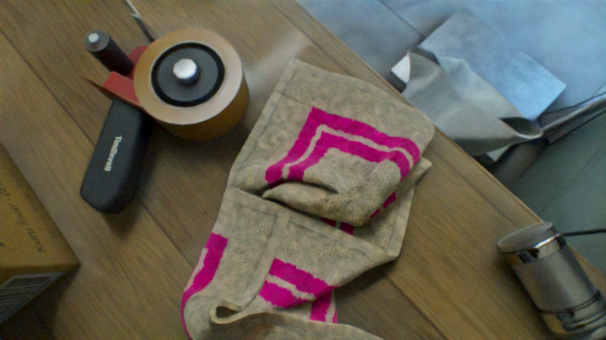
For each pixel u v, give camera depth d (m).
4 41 0.393
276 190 0.311
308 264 0.301
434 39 1.307
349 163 0.333
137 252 0.328
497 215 0.340
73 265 0.313
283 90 0.372
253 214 0.316
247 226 0.317
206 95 0.319
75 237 0.332
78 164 0.352
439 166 0.354
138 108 0.323
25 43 0.392
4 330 0.308
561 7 1.448
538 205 0.909
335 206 0.291
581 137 1.066
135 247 0.329
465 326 0.311
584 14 1.439
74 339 0.307
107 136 0.317
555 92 1.246
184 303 0.288
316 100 0.368
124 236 0.332
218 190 0.346
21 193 0.321
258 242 0.311
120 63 0.358
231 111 0.330
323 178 0.306
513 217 0.339
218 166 0.353
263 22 0.402
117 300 0.316
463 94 0.815
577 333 0.271
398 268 0.325
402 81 1.264
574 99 1.328
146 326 0.310
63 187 0.346
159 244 0.330
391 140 0.339
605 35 1.410
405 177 0.331
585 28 1.419
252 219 0.317
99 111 0.369
